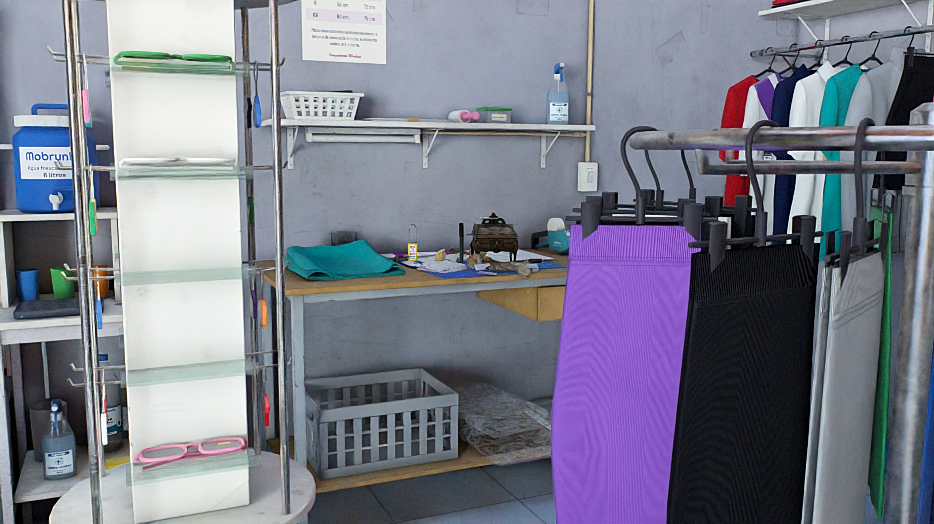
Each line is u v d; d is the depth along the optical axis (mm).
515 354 3234
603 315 981
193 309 1051
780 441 798
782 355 783
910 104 2610
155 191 1014
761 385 770
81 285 951
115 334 2217
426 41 2919
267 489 1168
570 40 3155
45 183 2279
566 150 3211
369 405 2485
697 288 709
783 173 853
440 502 2757
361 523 2599
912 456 976
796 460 814
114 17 971
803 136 704
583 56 3188
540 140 3158
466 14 2968
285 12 2707
